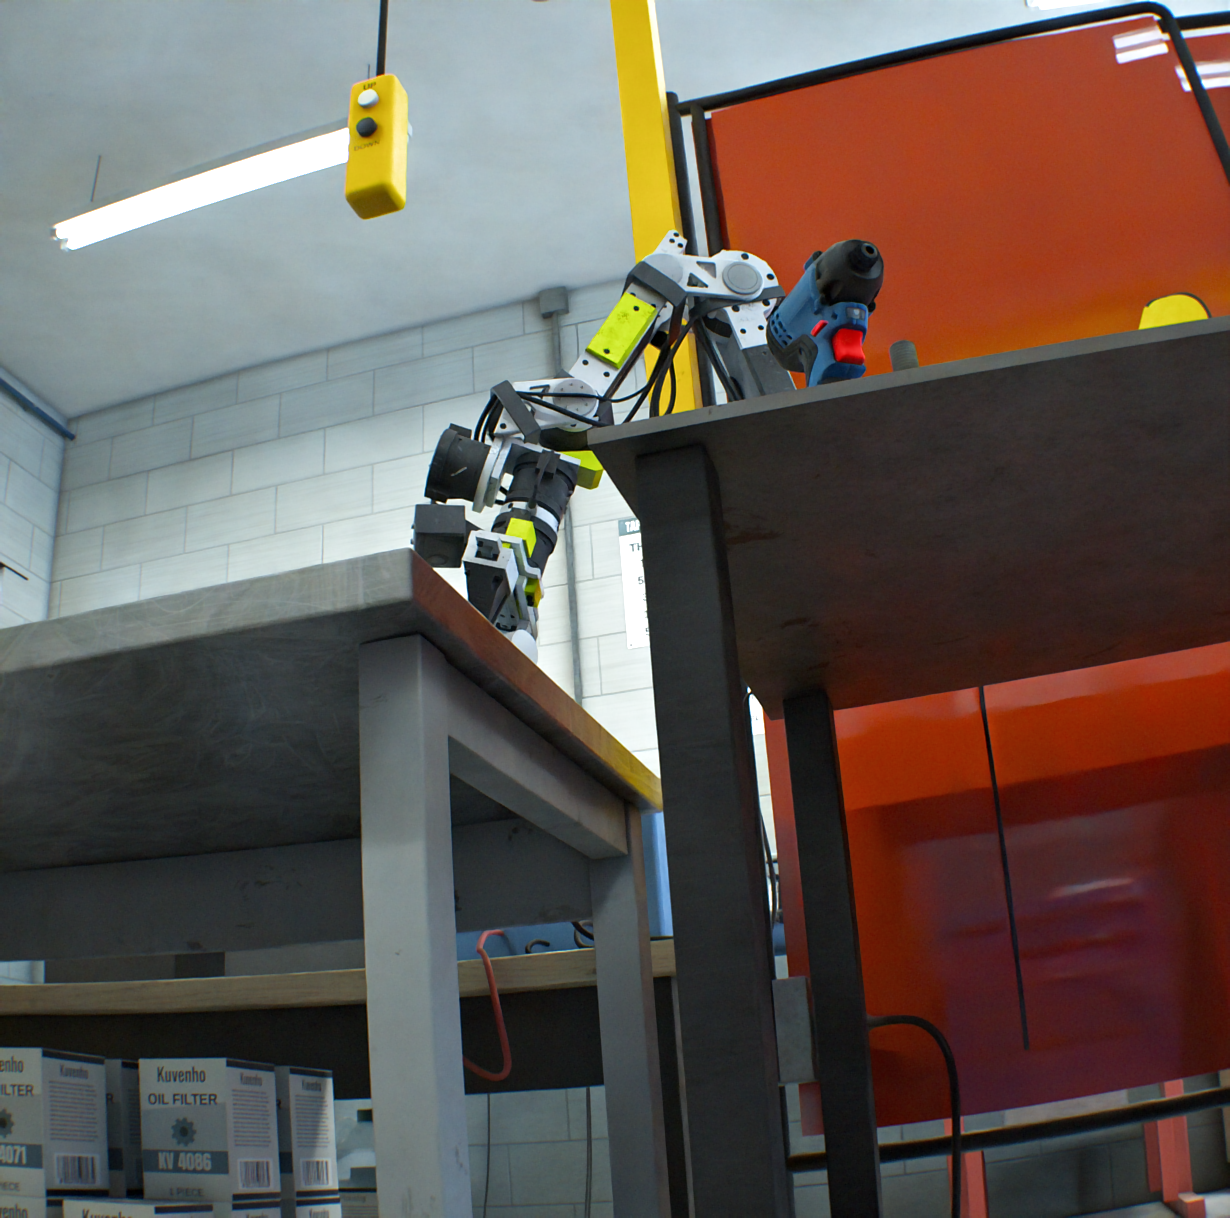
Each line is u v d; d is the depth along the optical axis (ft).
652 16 6.764
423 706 3.257
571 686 15.187
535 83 13.533
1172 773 4.956
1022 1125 4.643
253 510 17.174
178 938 5.284
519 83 13.513
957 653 4.658
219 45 12.505
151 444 18.047
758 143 6.357
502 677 3.662
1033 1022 4.783
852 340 3.791
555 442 4.512
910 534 3.718
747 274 4.720
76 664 3.360
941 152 6.008
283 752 4.154
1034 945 4.883
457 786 4.632
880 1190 4.352
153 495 17.727
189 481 17.632
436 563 4.320
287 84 13.157
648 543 3.106
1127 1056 4.637
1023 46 6.061
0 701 3.583
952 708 5.286
